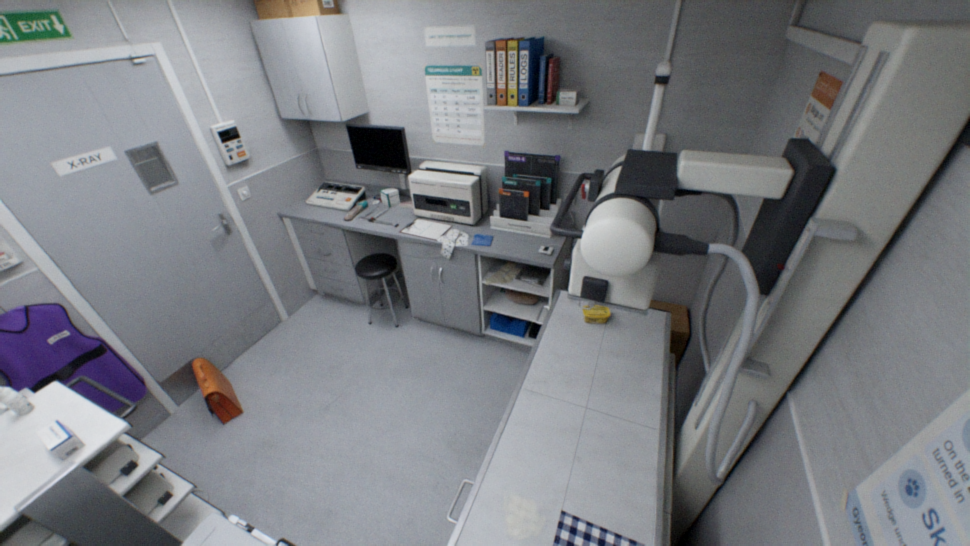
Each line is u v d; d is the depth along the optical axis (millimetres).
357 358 2918
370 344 3034
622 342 1843
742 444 1129
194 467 2258
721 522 1322
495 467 1374
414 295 2972
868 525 670
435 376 2739
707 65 1911
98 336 2115
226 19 2401
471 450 2268
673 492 1500
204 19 2287
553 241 2456
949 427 557
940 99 611
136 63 2033
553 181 2503
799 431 961
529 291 2507
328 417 2501
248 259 2893
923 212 704
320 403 2595
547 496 1284
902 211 714
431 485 2111
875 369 744
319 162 3330
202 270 2589
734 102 1953
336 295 3534
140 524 1229
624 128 2232
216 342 2785
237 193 2701
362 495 2084
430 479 2139
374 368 2828
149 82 2104
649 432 1455
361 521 1976
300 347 3044
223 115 2508
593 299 1076
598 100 2203
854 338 830
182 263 2460
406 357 2902
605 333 1898
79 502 1062
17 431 1159
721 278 2042
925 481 577
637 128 2204
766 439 1128
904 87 620
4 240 1710
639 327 1920
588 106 2243
